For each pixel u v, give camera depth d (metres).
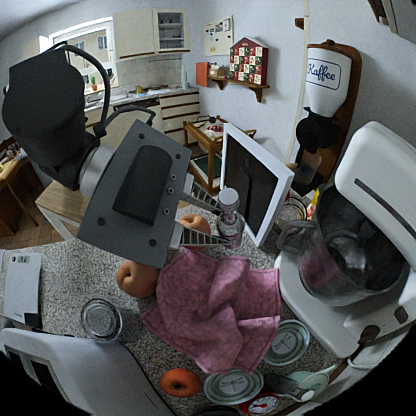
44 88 0.061
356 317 0.095
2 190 1.047
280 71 0.906
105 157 0.130
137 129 0.166
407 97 0.105
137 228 0.124
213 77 1.430
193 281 0.261
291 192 0.469
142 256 0.116
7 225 0.963
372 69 0.166
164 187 0.150
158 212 0.142
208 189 1.461
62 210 0.418
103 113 0.133
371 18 0.096
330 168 0.339
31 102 0.056
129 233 0.119
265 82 1.035
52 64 0.066
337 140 0.303
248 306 0.222
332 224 0.265
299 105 0.402
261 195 0.298
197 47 1.784
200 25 1.540
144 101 1.909
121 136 2.010
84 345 0.077
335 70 0.195
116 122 1.889
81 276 0.258
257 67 0.990
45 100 0.061
